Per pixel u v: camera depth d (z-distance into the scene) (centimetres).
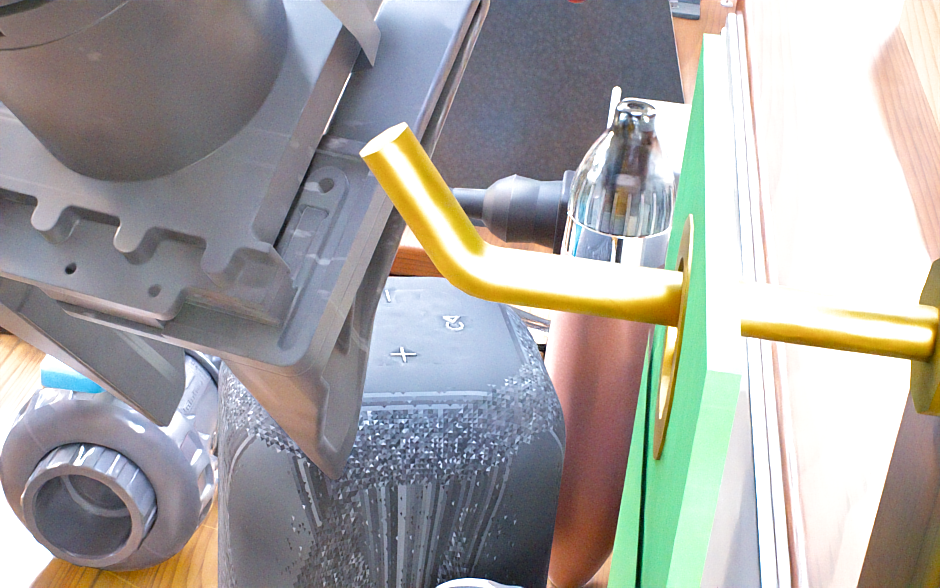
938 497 9.1
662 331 10.9
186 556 53.4
